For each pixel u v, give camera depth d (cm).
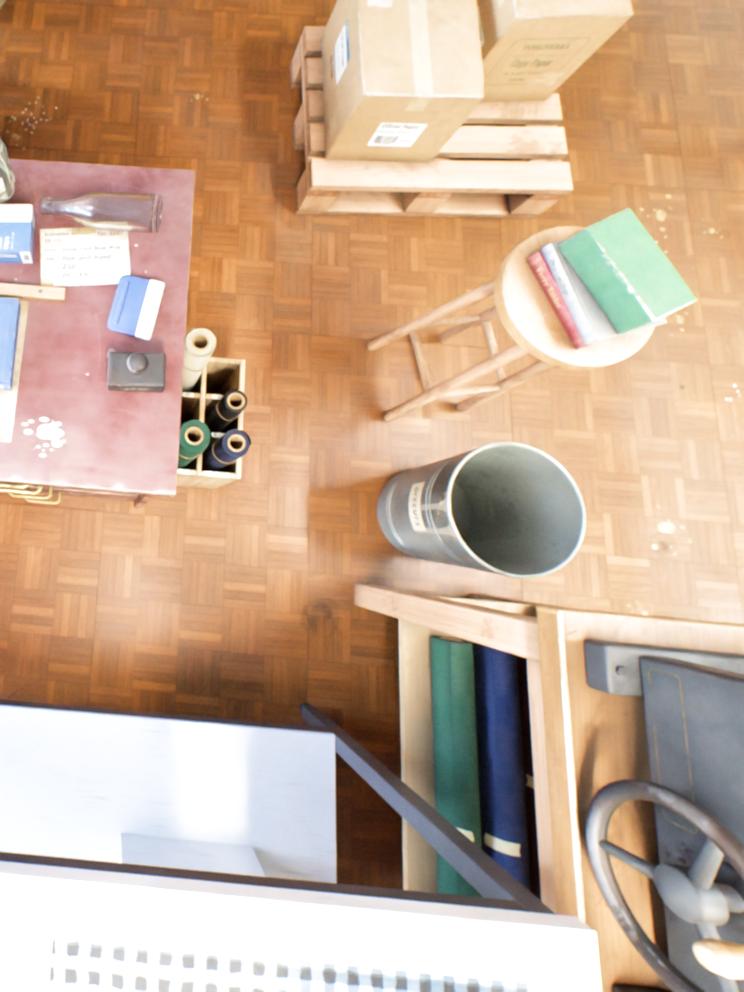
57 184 84.8
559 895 72.8
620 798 64.8
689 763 64.0
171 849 111.2
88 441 76.8
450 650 114.6
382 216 167.7
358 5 137.4
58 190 84.6
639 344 99.1
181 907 61.0
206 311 163.0
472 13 136.3
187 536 150.2
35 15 185.2
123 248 82.4
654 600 144.2
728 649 75.1
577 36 137.0
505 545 131.0
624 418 153.9
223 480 126.6
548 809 80.5
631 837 71.0
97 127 176.1
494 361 113.1
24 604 147.7
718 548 146.4
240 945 60.2
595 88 174.8
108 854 115.2
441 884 109.0
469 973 59.2
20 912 61.3
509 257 103.5
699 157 169.2
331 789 116.6
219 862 108.0
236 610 146.1
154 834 115.7
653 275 89.2
